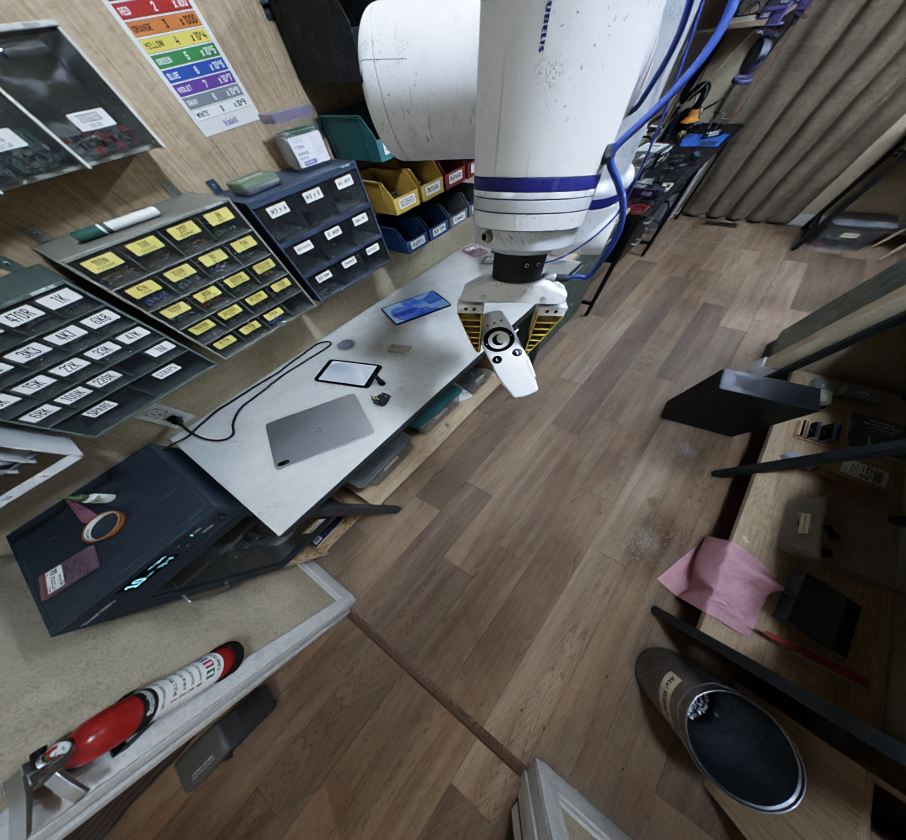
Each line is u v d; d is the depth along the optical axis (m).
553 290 0.256
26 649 0.494
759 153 2.219
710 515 1.243
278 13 0.434
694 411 1.363
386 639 1.113
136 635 0.610
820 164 2.144
